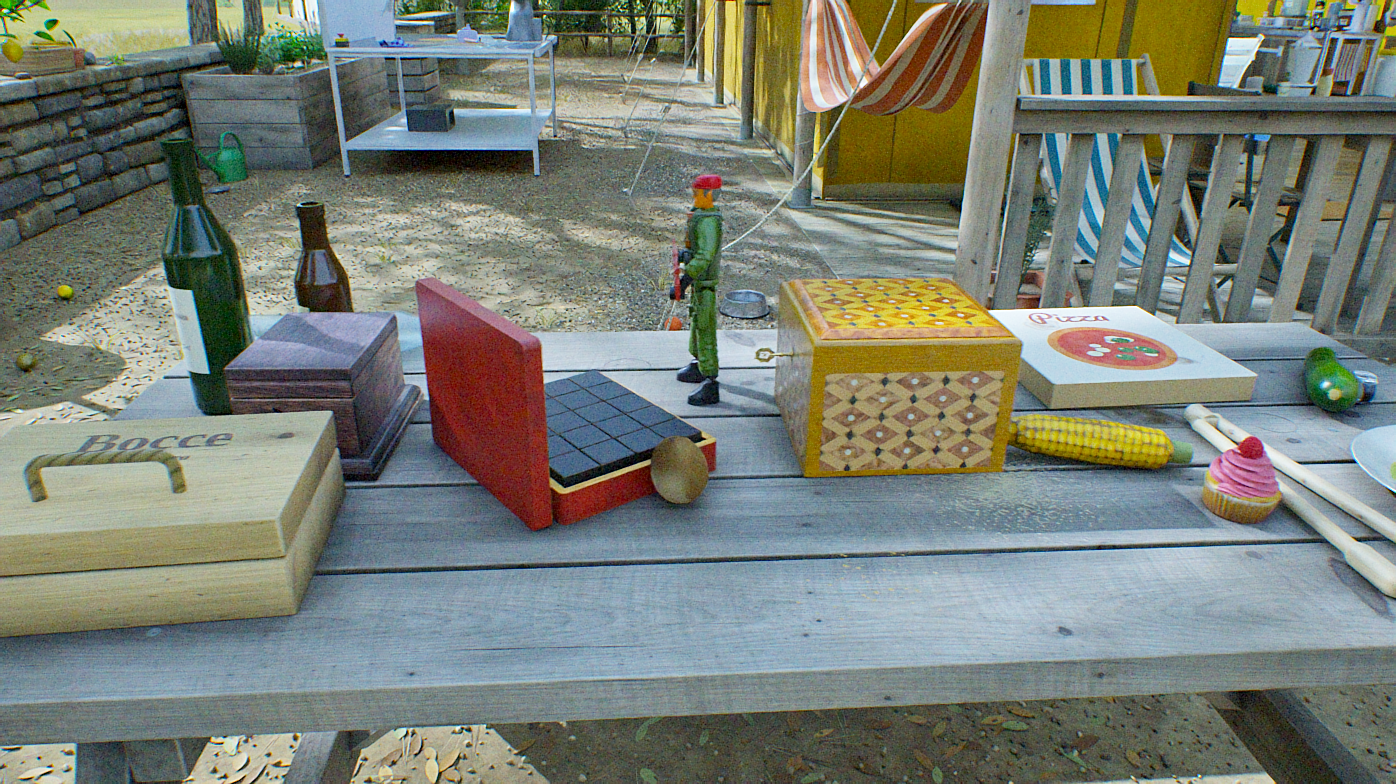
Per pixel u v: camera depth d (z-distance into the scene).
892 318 0.911
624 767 1.527
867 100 3.637
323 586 0.748
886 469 0.927
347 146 6.012
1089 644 0.695
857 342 0.871
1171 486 0.919
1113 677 0.691
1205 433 1.003
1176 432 1.033
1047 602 0.742
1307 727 1.084
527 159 6.800
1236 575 0.780
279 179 6.012
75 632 0.692
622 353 1.232
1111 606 0.738
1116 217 2.779
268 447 0.779
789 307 0.990
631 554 0.797
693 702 0.669
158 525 0.667
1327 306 2.954
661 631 0.702
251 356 0.899
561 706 0.662
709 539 0.820
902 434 0.912
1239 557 0.805
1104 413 1.077
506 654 0.676
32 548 0.659
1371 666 0.706
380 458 0.927
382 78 8.194
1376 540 0.844
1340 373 1.059
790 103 6.711
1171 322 3.634
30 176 4.594
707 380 1.081
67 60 4.969
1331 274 2.910
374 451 0.921
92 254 4.306
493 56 5.857
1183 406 1.105
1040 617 0.724
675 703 0.669
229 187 5.742
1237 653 0.691
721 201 5.573
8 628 0.682
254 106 6.129
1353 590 0.763
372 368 0.944
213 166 5.764
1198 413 1.034
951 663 0.674
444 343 0.889
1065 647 0.691
